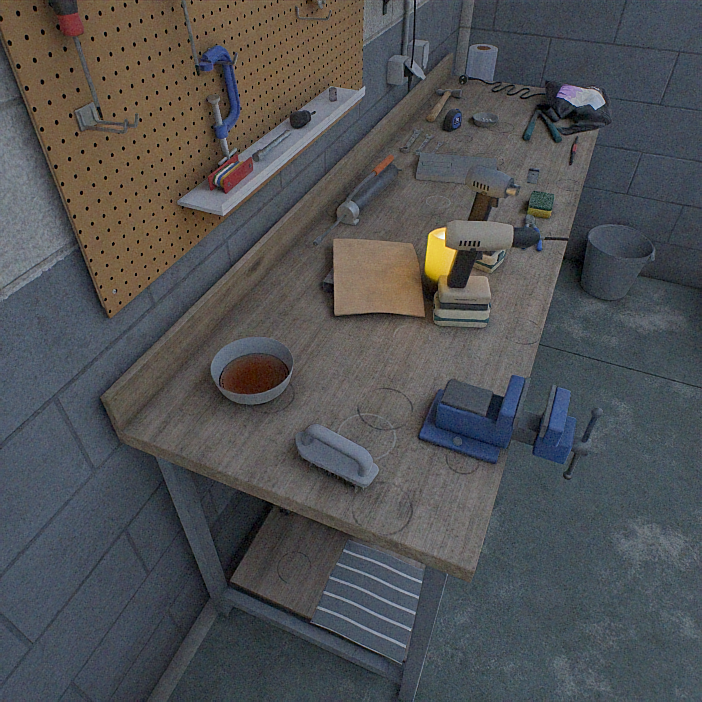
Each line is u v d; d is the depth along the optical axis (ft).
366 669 5.174
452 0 7.635
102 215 2.839
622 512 6.357
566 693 5.038
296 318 4.227
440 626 5.452
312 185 5.189
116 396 3.299
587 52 7.905
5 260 2.495
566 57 8.046
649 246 8.860
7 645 3.177
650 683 5.099
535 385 7.777
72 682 3.861
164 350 3.611
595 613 5.547
